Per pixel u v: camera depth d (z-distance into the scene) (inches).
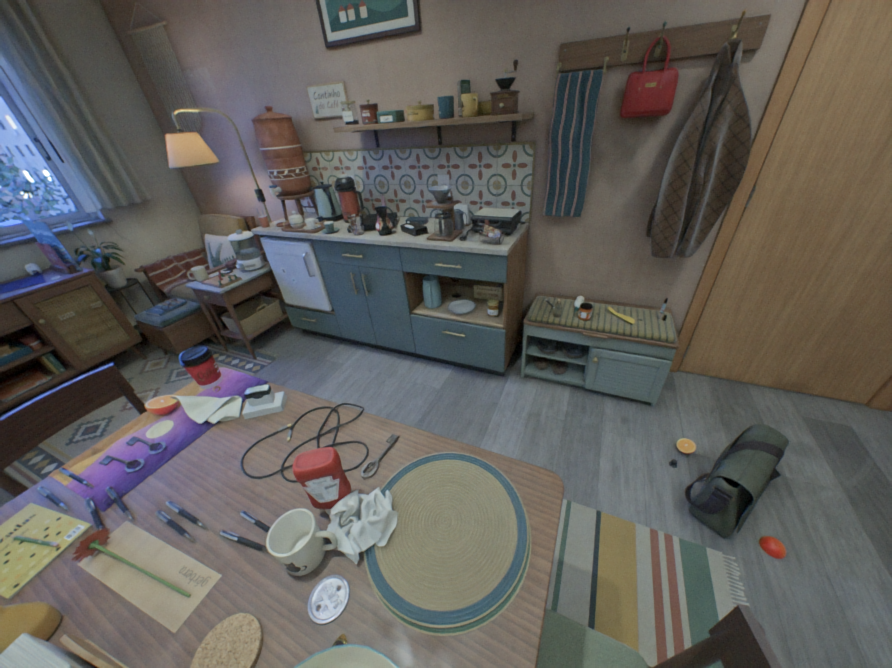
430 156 76.62
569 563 48.74
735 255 64.05
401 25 64.99
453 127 71.68
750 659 18.56
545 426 70.07
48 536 27.33
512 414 73.42
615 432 67.62
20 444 38.41
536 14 56.81
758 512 53.02
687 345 76.93
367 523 24.38
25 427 38.75
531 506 26.97
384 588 22.64
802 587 44.73
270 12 73.90
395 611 21.62
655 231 61.98
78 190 88.96
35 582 24.72
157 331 91.81
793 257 60.73
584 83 57.17
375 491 27.25
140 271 101.92
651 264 70.72
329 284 87.53
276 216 106.98
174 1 81.45
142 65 95.78
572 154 62.90
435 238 68.99
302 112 83.82
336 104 78.68
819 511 52.54
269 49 78.49
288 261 88.43
